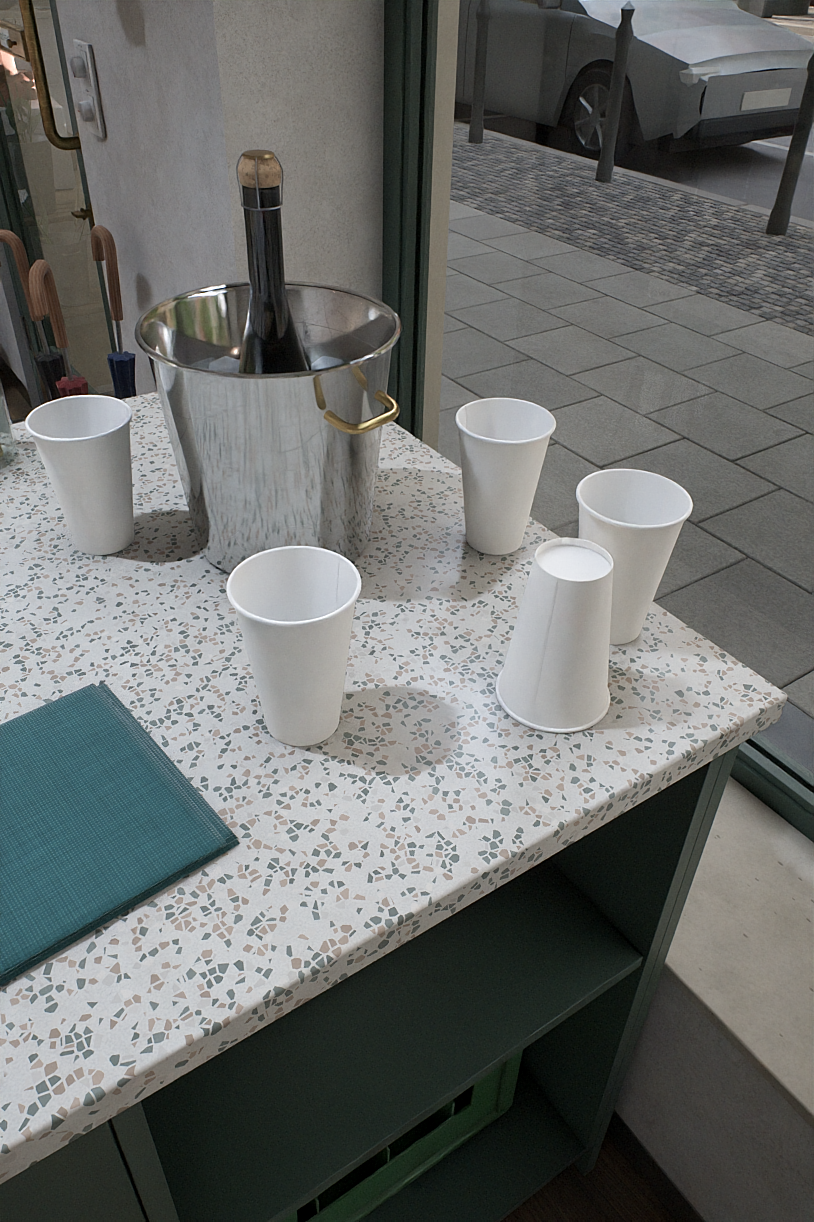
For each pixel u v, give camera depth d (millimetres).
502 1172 1183
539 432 852
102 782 629
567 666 661
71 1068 484
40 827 598
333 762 661
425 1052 858
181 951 539
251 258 1433
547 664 664
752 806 1223
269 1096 823
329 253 1505
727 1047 1024
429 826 617
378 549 882
